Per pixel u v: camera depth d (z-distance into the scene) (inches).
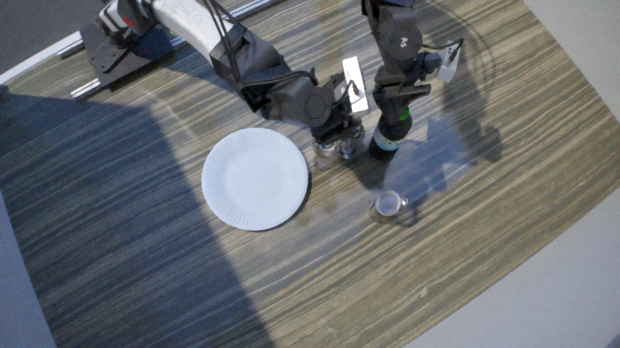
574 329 16.21
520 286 29.31
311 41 42.68
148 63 40.55
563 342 15.76
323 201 37.82
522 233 37.30
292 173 38.20
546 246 36.67
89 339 33.73
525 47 43.29
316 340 34.32
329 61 42.03
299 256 36.35
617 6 34.63
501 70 42.31
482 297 33.97
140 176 38.12
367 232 37.08
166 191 37.76
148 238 36.47
